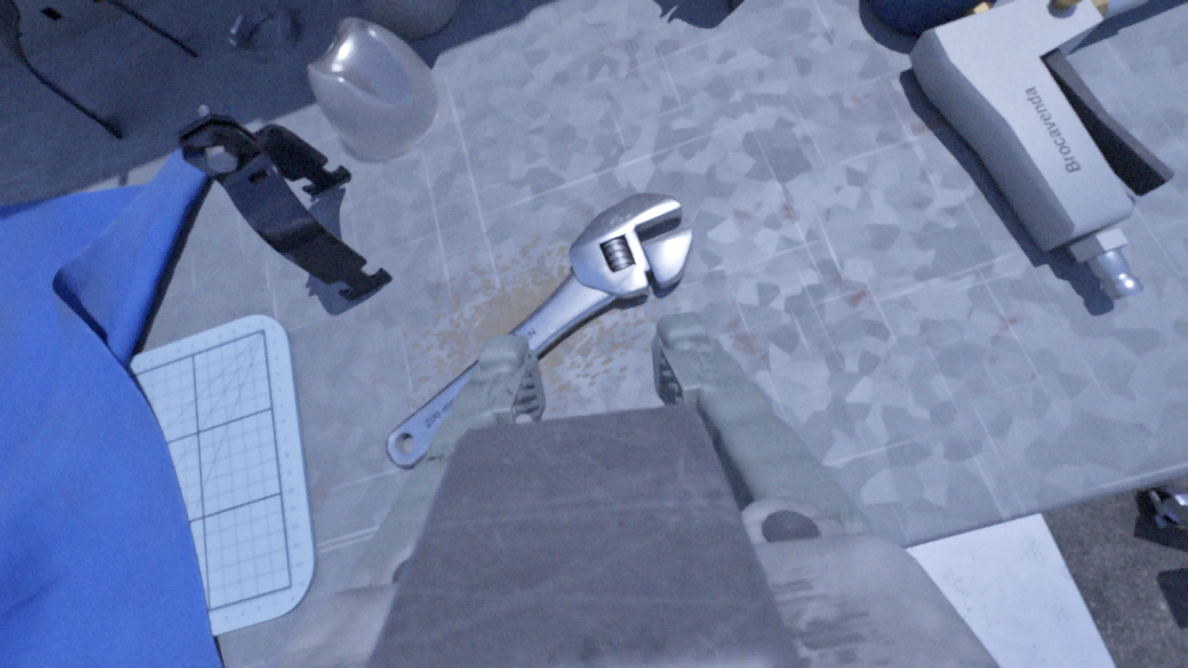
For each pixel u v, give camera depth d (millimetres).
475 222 290
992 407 223
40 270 339
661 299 260
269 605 257
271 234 235
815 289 248
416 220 297
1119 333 221
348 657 57
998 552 361
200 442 285
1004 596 355
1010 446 218
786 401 238
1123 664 864
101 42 383
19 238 349
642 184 277
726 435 113
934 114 257
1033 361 224
